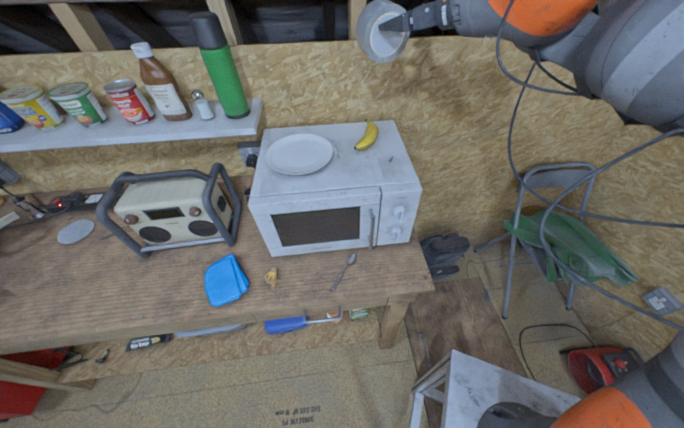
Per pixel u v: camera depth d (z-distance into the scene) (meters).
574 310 1.542
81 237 0.907
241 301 0.751
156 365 1.180
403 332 1.470
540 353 1.396
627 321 1.258
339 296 0.759
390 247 0.873
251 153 1.011
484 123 1.093
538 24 0.362
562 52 0.404
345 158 0.773
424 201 1.425
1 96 0.680
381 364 1.366
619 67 0.276
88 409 1.245
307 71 0.854
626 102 0.288
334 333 1.267
